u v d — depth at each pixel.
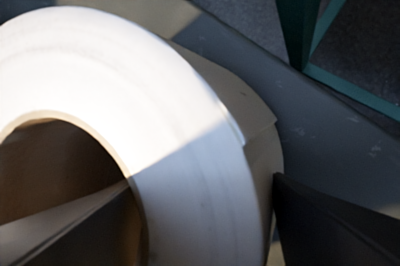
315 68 0.736
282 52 0.959
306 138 0.163
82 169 0.162
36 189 0.134
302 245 0.072
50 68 0.093
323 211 0.060
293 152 0.167
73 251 0.054
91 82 0.087
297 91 0.163
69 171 0.152
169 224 0.080
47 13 0.092
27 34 0.096
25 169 0.126
